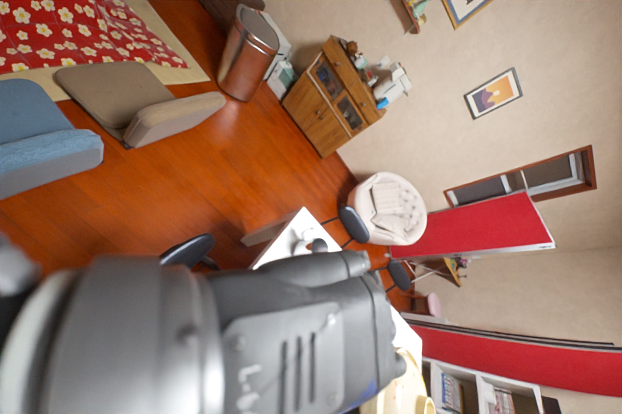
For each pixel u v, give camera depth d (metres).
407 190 1.940
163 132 0.829
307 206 1.658
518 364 1.109
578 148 1.279
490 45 1.182
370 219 1.653
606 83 1.020
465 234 1.874
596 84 1.047
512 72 1.208
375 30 1.410
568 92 1.136
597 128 1.165
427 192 2.104
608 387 0.834
